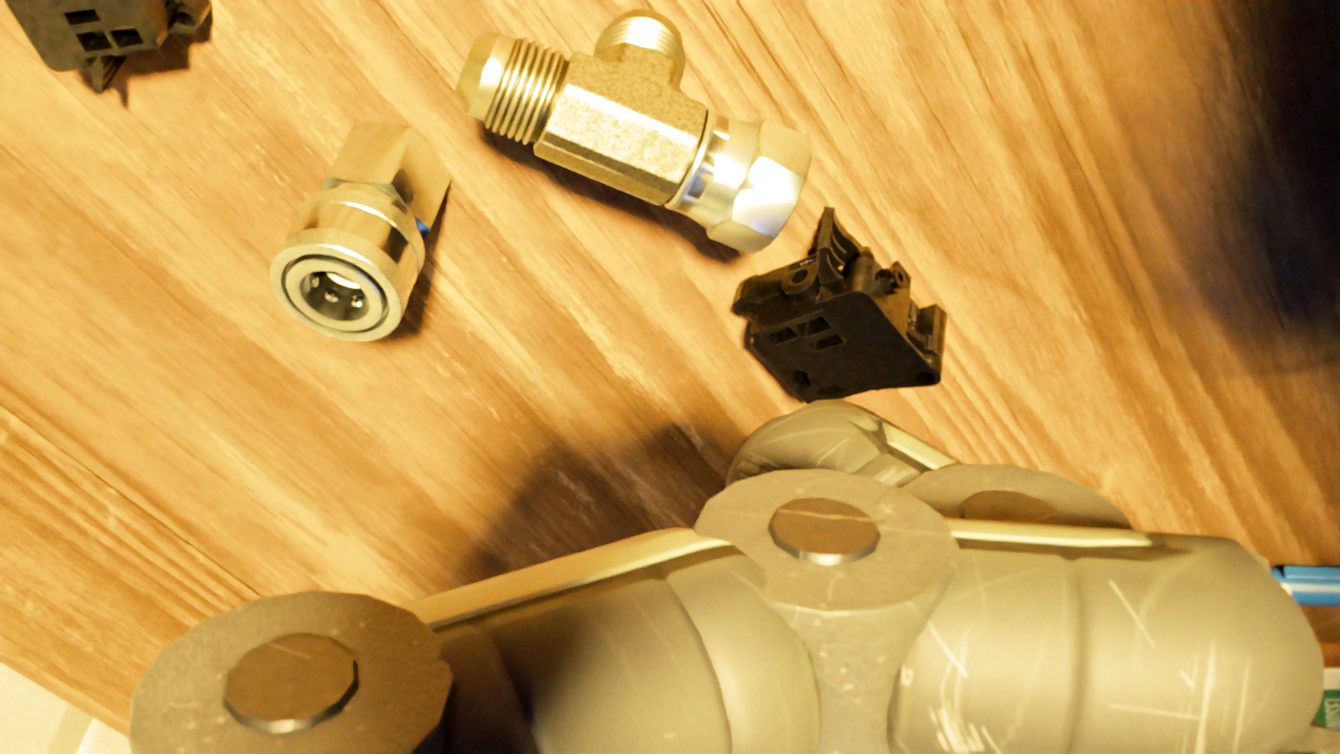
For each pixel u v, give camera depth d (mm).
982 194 262
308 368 379
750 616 69
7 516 439
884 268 273
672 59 236
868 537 73
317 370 379
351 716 62
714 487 375
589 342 335
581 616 68
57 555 451
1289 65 220
